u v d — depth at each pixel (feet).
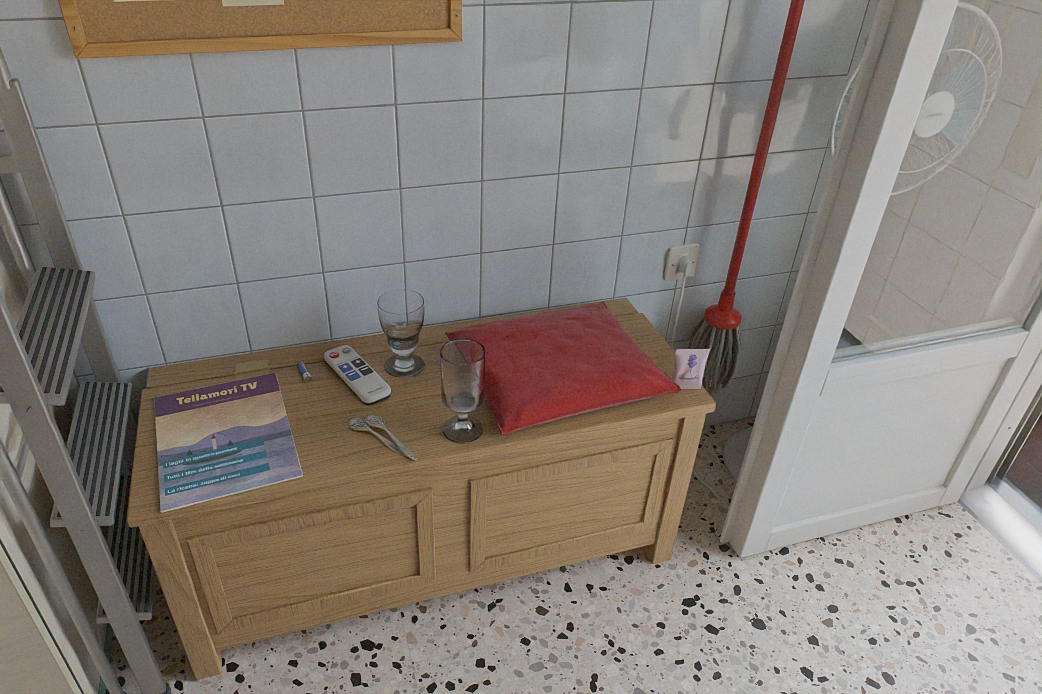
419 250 4.656
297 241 4.374
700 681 4.597
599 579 5.175
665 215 5.083
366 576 4.461
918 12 3.230
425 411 4.294
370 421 4.152
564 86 4.345
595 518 4.827
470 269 4.847
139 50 3.529
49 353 3.346
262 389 4.379
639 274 5.304
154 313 4.355
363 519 4.181
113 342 4.377
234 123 3.899
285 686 4.476
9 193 3.758
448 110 4.209
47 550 3.531
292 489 3.807
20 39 3.411
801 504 5.245
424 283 4.801
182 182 3.986
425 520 4.313
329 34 3.745
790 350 4.419
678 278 5.398
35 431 3.146
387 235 4.529
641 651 4.746
